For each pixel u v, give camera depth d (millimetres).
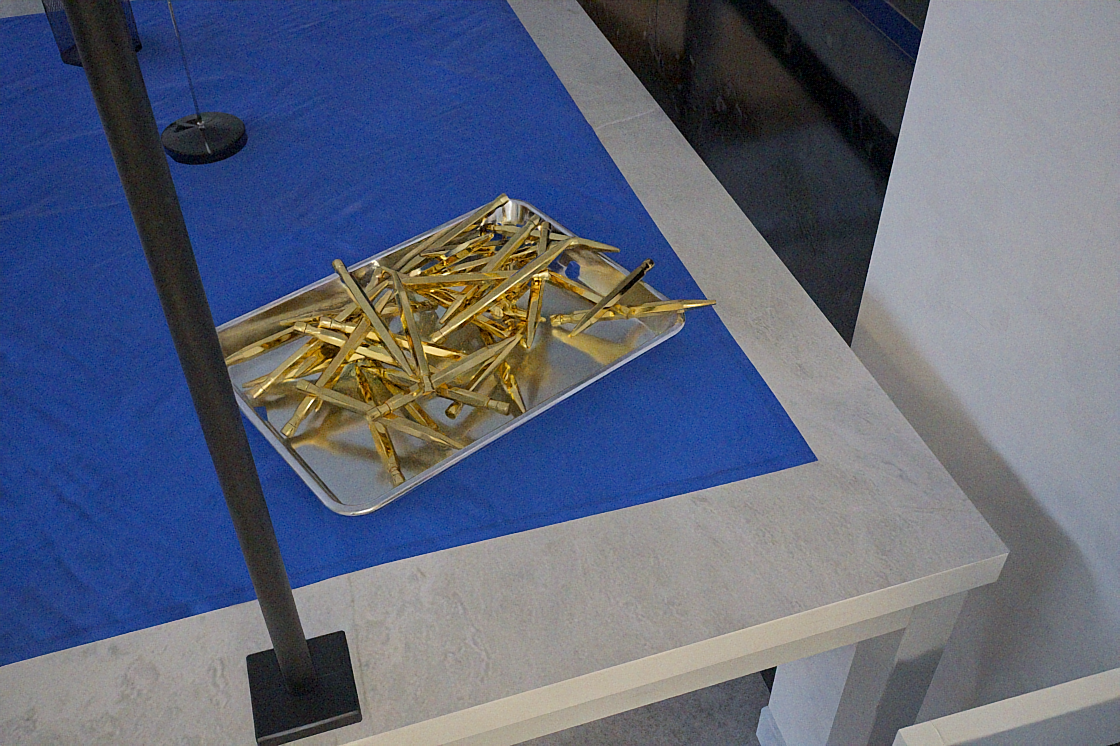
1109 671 579
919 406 917
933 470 778
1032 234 730
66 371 862
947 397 871
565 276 947
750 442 799
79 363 869
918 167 849
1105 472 704
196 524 745
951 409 869
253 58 1261
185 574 714
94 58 365
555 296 926
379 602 697
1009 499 814
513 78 1220
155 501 761
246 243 989
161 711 641
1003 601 849
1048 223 712
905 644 786
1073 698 567
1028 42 697
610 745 1482
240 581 709
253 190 1052
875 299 955
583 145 1111
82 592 704
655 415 820
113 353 878
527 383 846
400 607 694
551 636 677
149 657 668
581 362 863
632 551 726
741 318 906
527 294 928
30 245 989
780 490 765
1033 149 712
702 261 965
